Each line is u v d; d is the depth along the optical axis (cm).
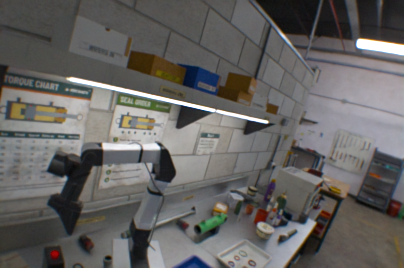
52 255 58.7
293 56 209.6
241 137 179.5
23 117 65.7
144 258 83.7
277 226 143.4
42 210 79.3
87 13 70.9
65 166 63.7
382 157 574.0
